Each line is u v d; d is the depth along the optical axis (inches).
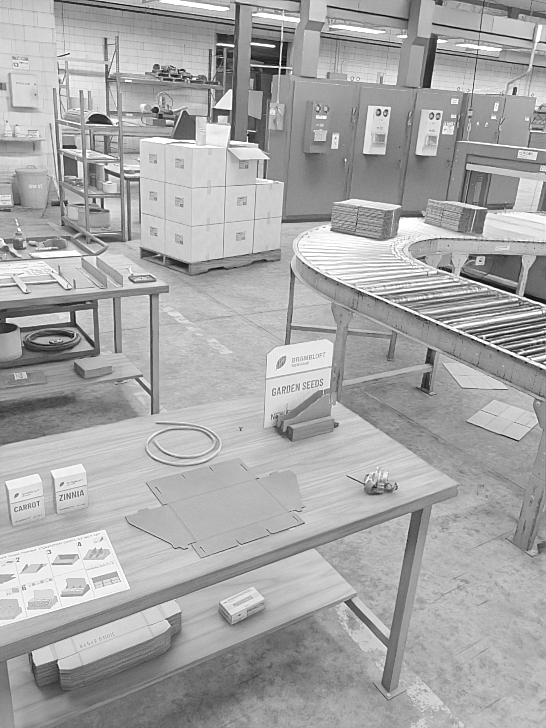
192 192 258.80
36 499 59.41
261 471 70.72
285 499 65.82
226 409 84.29
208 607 84.11
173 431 77.86
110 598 51.58
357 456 75.10
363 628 93.71
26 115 390.12
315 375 80.79
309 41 367.23
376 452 76.26
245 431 79.03
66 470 61.05
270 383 77.32
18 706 68.96
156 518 61.50
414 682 85.42
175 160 261.02
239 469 70.60
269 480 68.93
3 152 390.74
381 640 83.36
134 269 144.92
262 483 68.31
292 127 381.22
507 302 142.07
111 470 68.99
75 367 152.30
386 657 82.64
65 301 124.18
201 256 272.80
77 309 161.71
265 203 290.45
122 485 66.49
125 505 63.31
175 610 78.96
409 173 442.33
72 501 61.53
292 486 68.14
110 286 131.11
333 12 376.78
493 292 147.94
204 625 81.20
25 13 370.78
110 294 128.55
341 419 83.72
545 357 109.46
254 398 87.95
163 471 69.46
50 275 135.89
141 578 53.93
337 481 69.82
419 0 393.83
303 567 92.56
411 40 404.22
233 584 88.40
